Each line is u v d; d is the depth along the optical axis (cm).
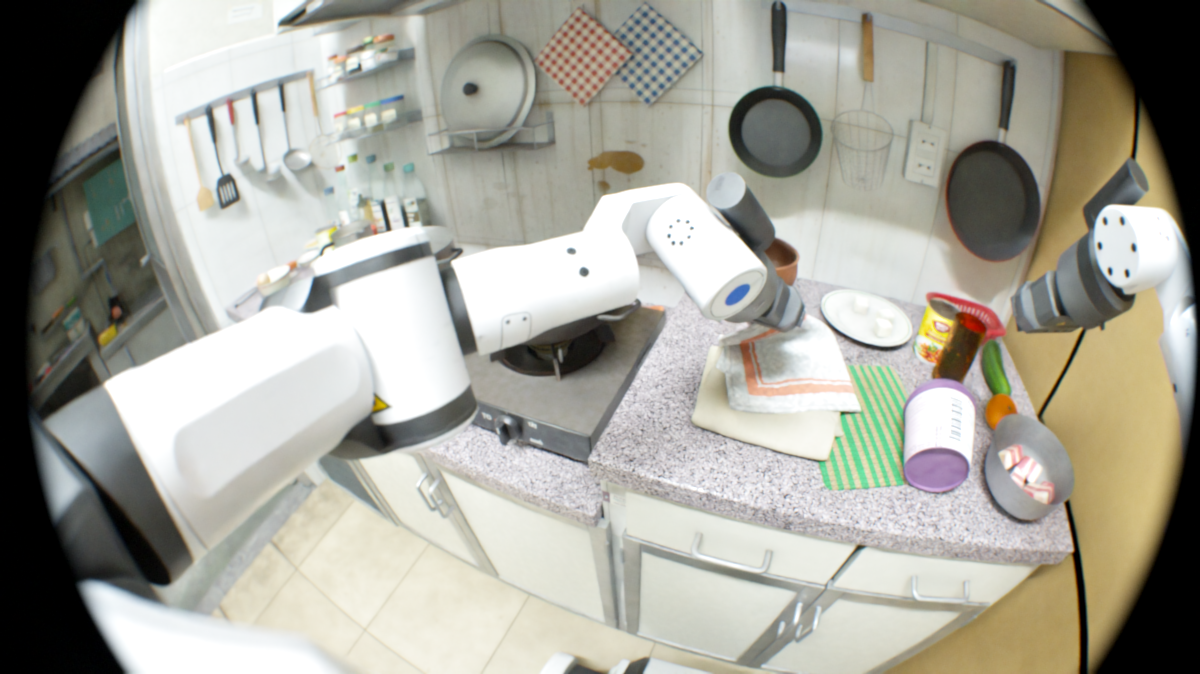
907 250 77.2
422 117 105.2
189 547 9.7
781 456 52.8
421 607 109.5
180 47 52.8
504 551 95.4
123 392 8.7
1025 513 33.8
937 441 40.3
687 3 66.8
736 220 35.2
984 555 36.9
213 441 11.9
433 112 103.5
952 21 45.4
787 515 46.2
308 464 18.3
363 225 104.7
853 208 78.1
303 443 17.0
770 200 85.3
